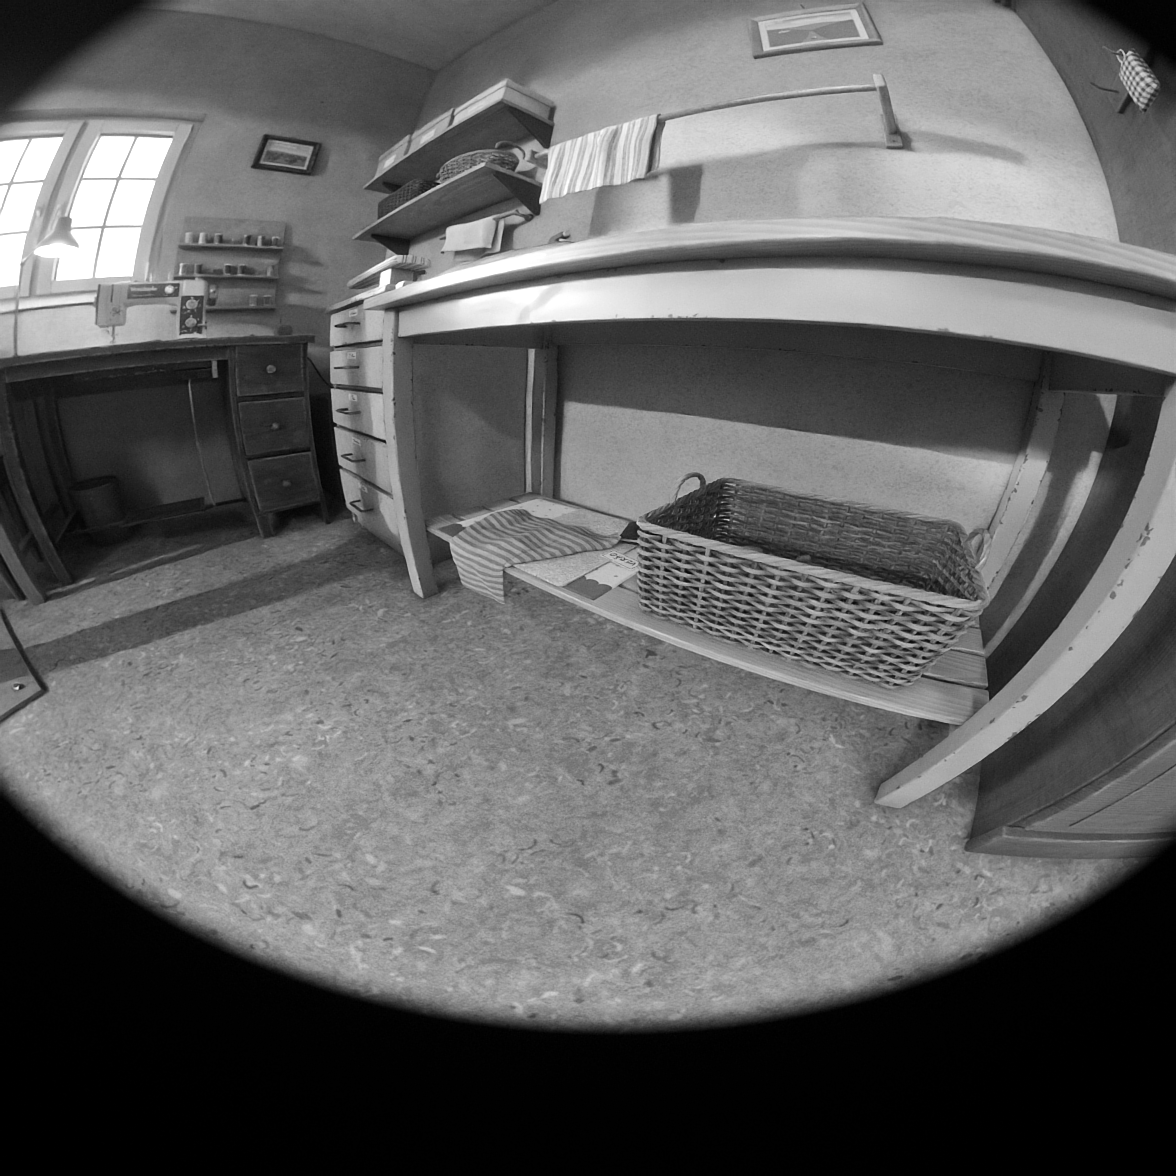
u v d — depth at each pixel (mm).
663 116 518
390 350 648
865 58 356
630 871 222
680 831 289
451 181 828
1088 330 160
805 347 628
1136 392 190
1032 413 436
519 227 996
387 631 684
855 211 542
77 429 686
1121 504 316
